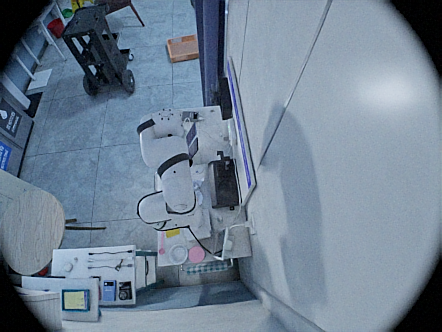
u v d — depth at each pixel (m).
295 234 0.421
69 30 1.695
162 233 0.989
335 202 0.269
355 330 0.225
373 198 0.198
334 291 0.280
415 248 0.147
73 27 1.712
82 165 2.063
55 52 2.813
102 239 1.779
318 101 0.286
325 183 0.291
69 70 2.631
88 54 2.100
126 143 2.167
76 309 0.726
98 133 2.217
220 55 1.221
